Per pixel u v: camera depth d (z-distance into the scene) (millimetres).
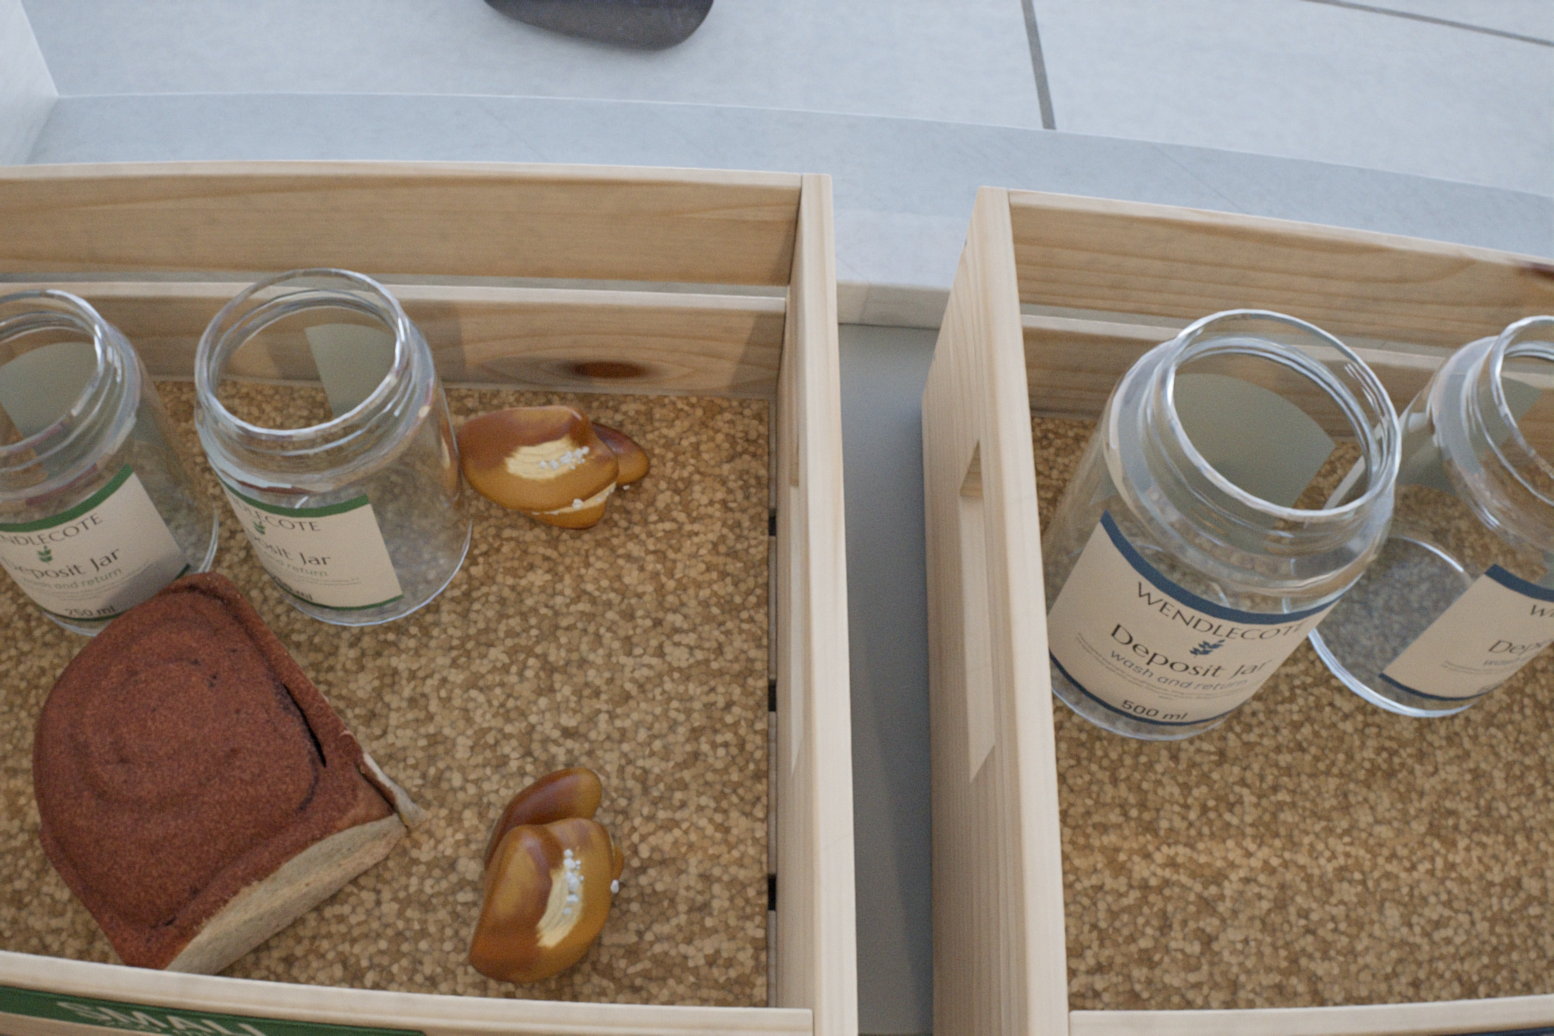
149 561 378
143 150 504
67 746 329
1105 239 393
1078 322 435
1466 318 411
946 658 392
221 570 415
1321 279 401
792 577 374
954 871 354
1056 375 452
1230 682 362
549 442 401
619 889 370
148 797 322
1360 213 526
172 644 346
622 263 408
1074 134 536
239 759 331
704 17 1254
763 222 392
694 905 369
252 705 341
